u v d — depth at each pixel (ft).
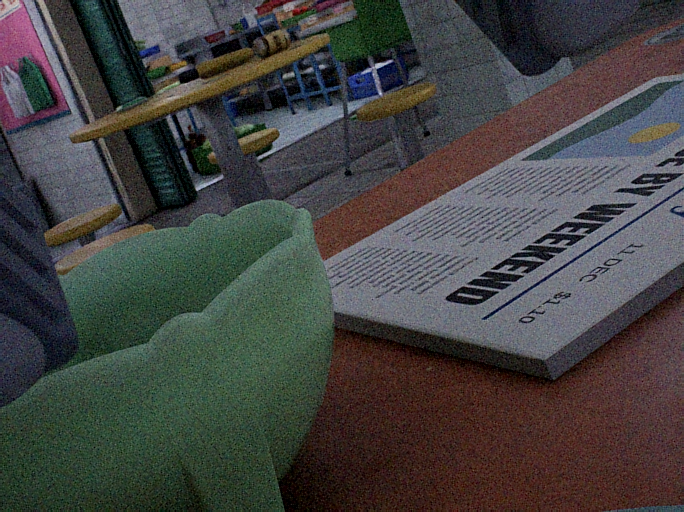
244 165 10.410
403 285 1.279
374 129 19.231
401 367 1.096
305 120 24.860
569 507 0.728
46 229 22.271
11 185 22.789
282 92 33.239
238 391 0.742
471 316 1.092
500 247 1.282
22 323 0.208
